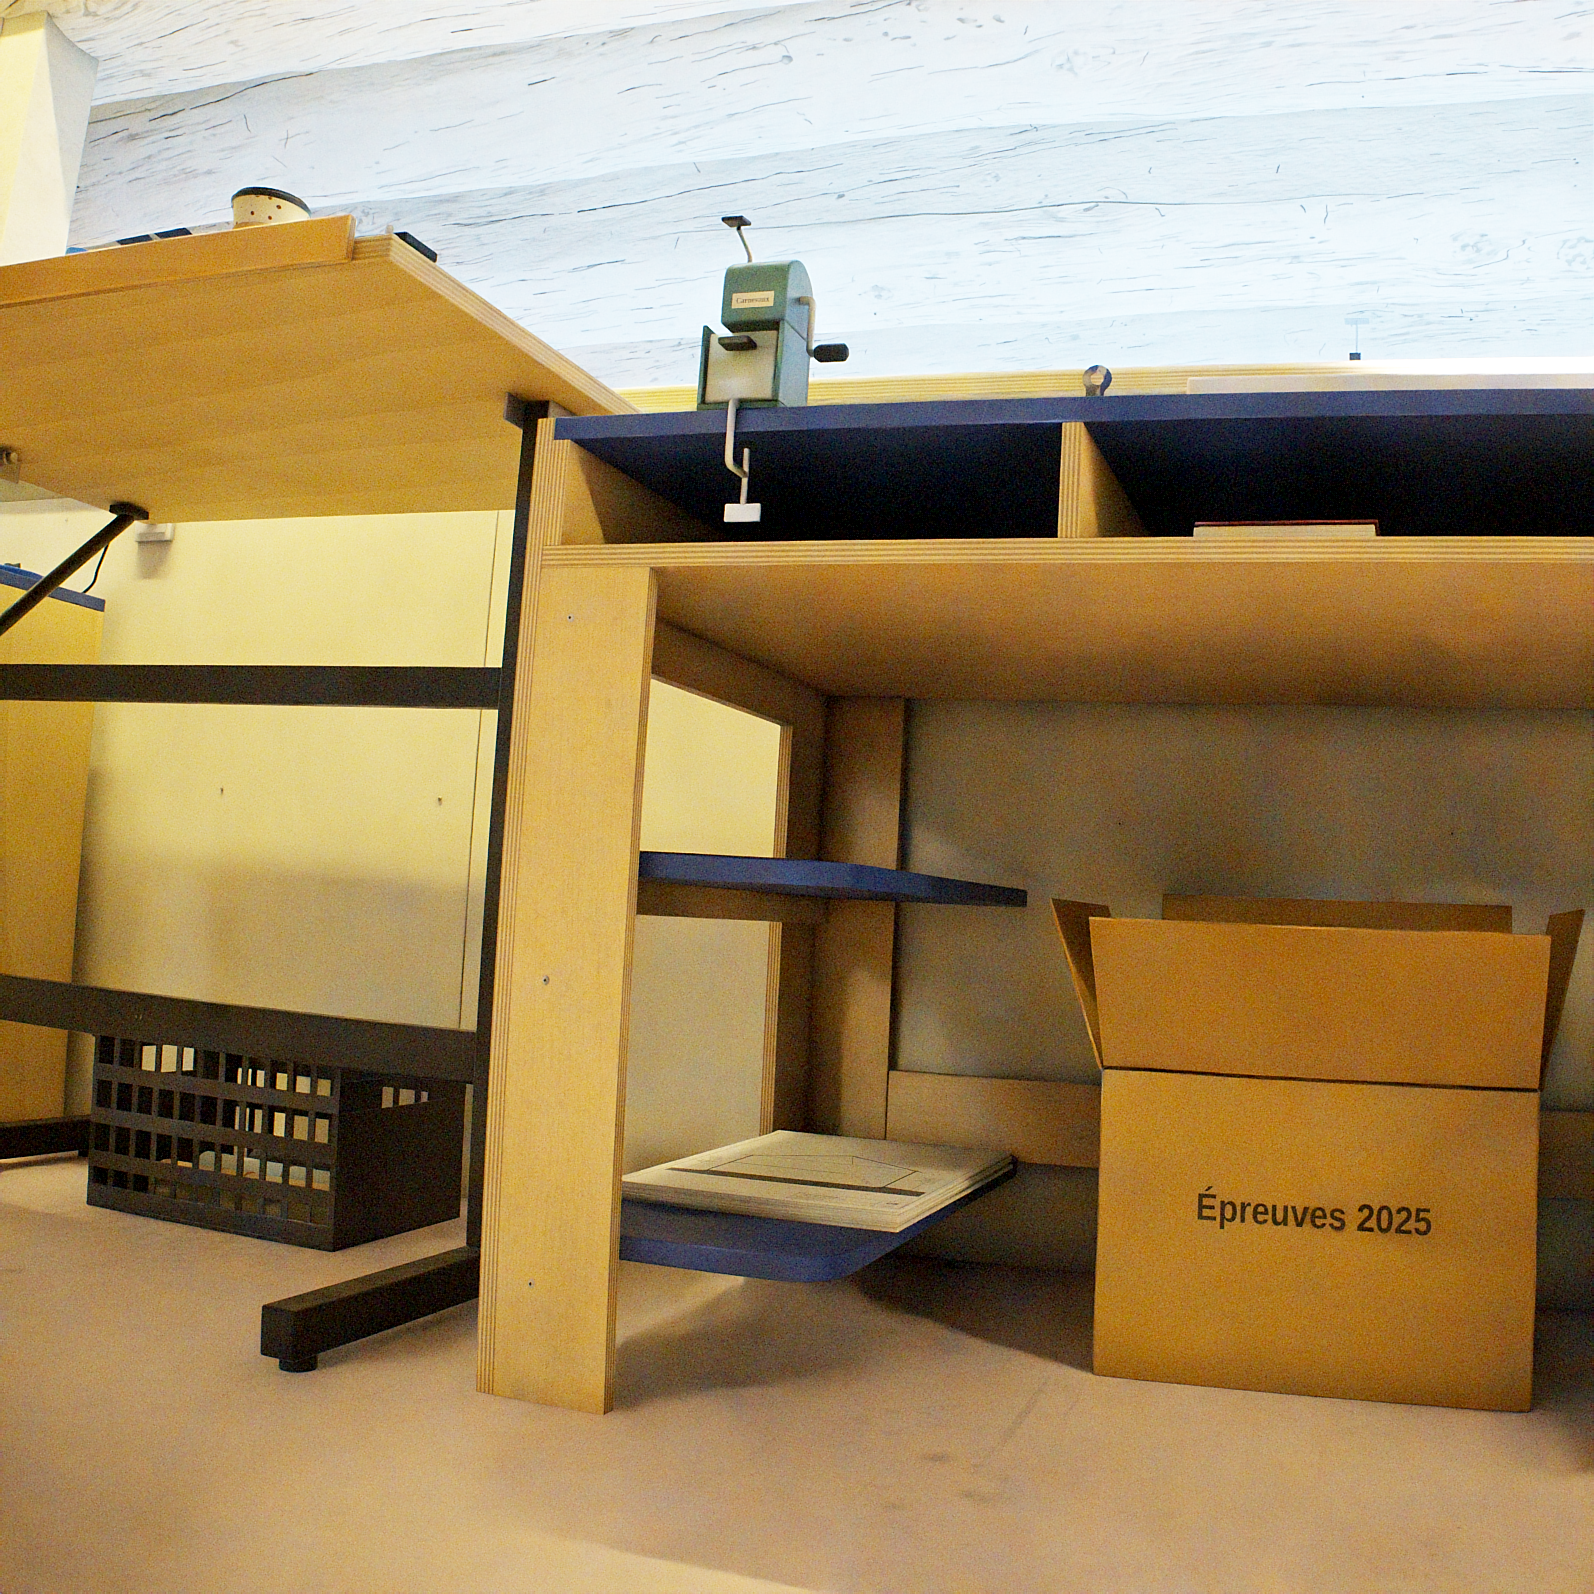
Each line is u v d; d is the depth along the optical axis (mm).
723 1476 1100
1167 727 1932
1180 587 1286
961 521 1555
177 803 2242
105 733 2291
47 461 1900
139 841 2250
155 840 2243
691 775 2060
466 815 2127
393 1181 1786
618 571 1301
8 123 2523
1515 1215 1366
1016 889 1819
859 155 4346
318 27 2604
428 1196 1858
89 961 2246
